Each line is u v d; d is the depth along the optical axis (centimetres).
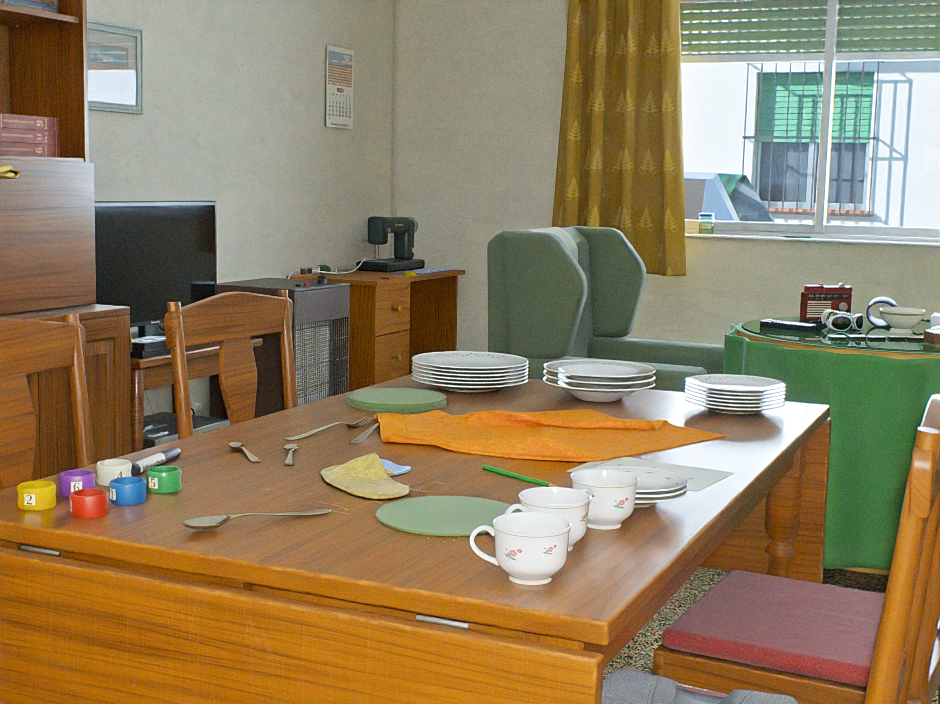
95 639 148.7
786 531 251.7
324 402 245.1
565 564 144.5
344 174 597.9
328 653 135.8
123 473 176.2
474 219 625.9
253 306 269.8
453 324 622.6
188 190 490.2
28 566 152.0
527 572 135.3
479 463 195.2
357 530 156.5
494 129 616.3
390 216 643.1
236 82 513.6
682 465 196.9
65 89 391.7
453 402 248.4
